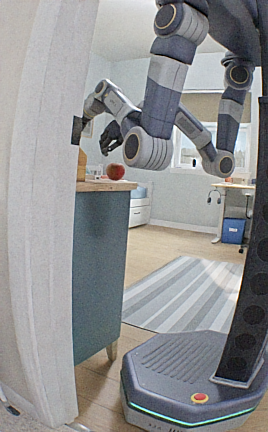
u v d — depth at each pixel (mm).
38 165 520
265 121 625
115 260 994
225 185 3393
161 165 654
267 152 616
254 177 3904
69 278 600
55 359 529
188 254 2935
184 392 546
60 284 558
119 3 3111
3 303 550
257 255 601
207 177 4240
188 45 610
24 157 511
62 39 547
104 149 916
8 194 522
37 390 481
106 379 850
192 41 615
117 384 822
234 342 591
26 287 495
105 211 931
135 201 4174
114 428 528
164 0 582
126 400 581
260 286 584
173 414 475
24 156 511
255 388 512
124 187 1004
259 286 586
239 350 578
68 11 551
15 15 610
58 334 540
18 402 531
